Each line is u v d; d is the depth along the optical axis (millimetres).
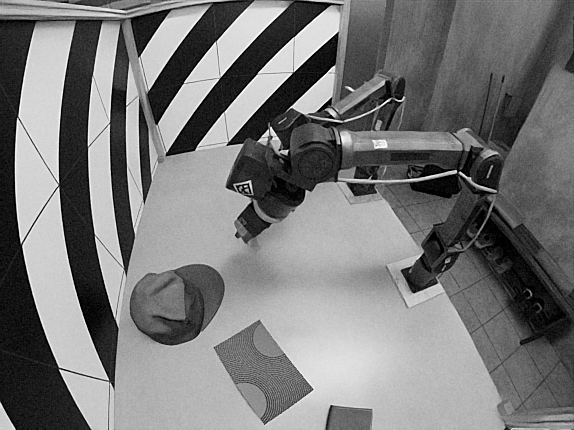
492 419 291
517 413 262
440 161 272
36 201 271
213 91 880
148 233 693
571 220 806
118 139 612
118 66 574
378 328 494
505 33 1411
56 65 292
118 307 493
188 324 444
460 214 368
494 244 1412
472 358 406
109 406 316
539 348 902
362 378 413
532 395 717
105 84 507
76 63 358
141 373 397
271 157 301
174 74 777
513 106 2093
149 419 327
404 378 402
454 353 424
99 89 478
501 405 296
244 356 439
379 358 442
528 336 980
